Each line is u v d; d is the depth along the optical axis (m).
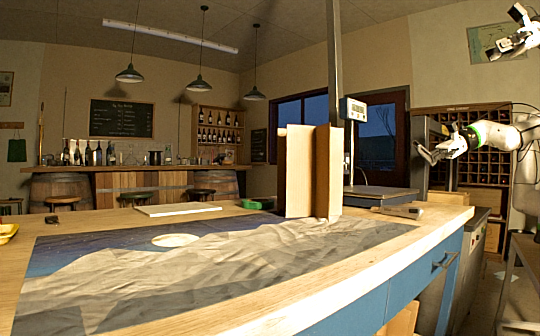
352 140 1.273
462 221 0.794
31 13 2.669
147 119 5.035
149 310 0.247
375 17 3.481
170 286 0.308
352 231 0.599
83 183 2.422
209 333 0.219
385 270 0.411
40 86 3.678
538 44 0.508
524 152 1.102
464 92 2.866
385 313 0.481
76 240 0.458
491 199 2.693
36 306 0.215
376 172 3.872
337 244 0.502
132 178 2.781
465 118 2.701
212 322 0.238
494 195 2.666
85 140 4.299
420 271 0.590
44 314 0.205
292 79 5.072
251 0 3.207
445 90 3.046
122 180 2.709
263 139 5.754
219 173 3.378
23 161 3.558
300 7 3.373
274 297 0.295
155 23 3.653
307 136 0.761
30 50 3.461
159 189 2.989
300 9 3.427
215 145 5.783
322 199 0.734
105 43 4.099
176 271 0.356
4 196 3.412
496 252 2.470
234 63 5.631
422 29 3.165
